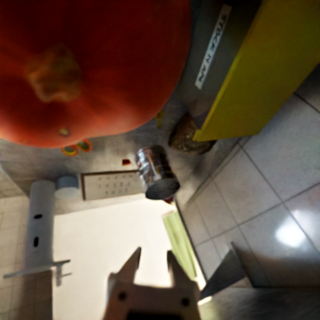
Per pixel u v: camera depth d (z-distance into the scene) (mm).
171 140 493
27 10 77
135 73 123
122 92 131
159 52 120
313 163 330
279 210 413
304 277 366
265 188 445
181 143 463
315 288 346
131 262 160
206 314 442
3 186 1699
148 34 108
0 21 77
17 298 1374
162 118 442
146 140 495
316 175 327
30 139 149
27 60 98
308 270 357
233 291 550
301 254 370
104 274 1452
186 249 1946
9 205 1833
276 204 419
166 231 2022
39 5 78
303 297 322
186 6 121
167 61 129
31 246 377
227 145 539
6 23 78
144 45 111
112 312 90
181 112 445
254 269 506
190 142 448
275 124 397
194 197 810
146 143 506
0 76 102
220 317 390
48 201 461
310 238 349
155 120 440
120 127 179
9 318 1285
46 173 472
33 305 1373
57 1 80
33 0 76
